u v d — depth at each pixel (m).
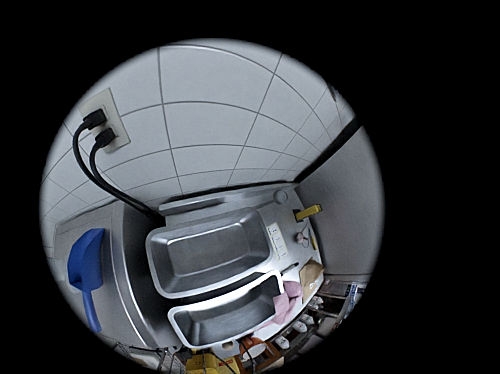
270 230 0.338
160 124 0.112
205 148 0.199
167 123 0.115
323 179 0.295
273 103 0.096
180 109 0.099
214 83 0.065
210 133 0.163
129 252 0.145
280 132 0.174
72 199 0.100
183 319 0.138
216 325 0.149
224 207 0.353
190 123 0.130
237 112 0.123
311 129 0.142
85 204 0.155
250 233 0.287
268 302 0.183
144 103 0.065
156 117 0.096
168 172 0.234
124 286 0.097
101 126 0.050
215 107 0.109
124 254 0.127
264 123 0.149
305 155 0.284
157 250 0.201
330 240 0.279
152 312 0.109
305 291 0.221
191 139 0.166
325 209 0.315
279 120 0.137
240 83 0.065
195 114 0.115
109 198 0.207
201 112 0.114
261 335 0.135
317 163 0.372
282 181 0.527
